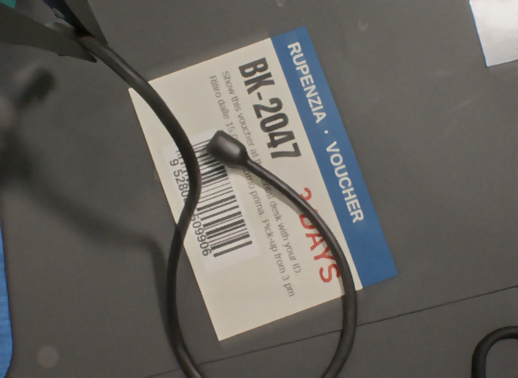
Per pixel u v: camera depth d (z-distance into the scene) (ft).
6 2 1.320
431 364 1.401
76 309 1.404
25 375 1.398
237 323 1.401
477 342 1.403
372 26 1.429
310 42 1.424
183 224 1.265
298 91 1.418
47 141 1.417
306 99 1.417
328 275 1.405
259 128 1.414
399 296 1.406
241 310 1.402
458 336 1.403
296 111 1.416
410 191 1.415
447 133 1.420
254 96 1.418
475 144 1.419
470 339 1.403
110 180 1.415
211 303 1.401
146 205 1.413
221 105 1.417
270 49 1.424
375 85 1.424
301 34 1.426
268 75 1.421
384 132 1.420
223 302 1.402
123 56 1.425
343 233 1.407
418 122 1.421
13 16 0.908
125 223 1.411
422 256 1.410
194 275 1.407
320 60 1.426
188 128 1.415
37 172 1.415
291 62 1.422
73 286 1.406
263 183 1.409
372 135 1.419
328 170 1.410
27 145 1.417
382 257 1.407
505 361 1.401
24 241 1.409
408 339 1.403
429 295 1.406
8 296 1.404
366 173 1.416
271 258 1.404
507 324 1.404
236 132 1.414
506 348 1.402
